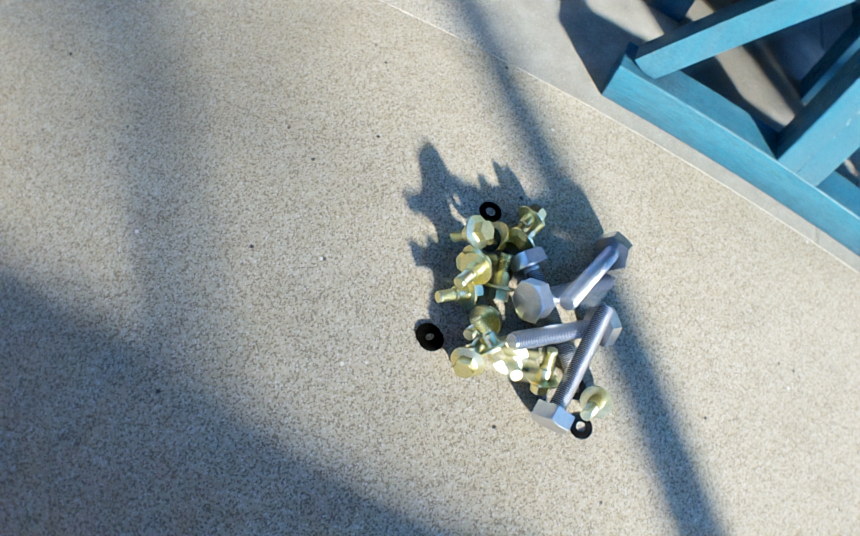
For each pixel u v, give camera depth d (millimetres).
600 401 651
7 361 559
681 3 983
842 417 744
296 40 807
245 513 555
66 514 515
